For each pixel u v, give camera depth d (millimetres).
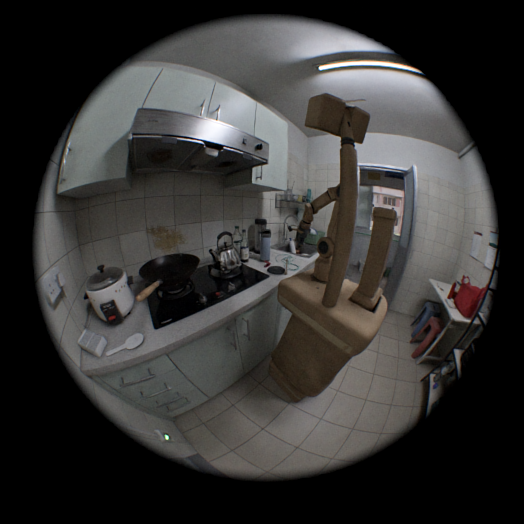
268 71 514
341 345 325
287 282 559
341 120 244
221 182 973
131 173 438
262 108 677
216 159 612
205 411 441
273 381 790
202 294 617
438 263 858
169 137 299
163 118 244
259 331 770
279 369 747
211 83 356
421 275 1080
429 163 678
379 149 1164
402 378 427
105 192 355
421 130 466
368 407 344
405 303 1266
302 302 473
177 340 343
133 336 277
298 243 716
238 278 802
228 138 469
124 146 240
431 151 569
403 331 980
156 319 396
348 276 2639
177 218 787
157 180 614
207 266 936
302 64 384
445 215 693
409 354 633
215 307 549
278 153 926
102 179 217
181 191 760
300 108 1070
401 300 1318
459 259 524
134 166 413
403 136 814
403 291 1297
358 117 224
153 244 691
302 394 538
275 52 276
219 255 789
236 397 621
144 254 651
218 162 664
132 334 286
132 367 199
